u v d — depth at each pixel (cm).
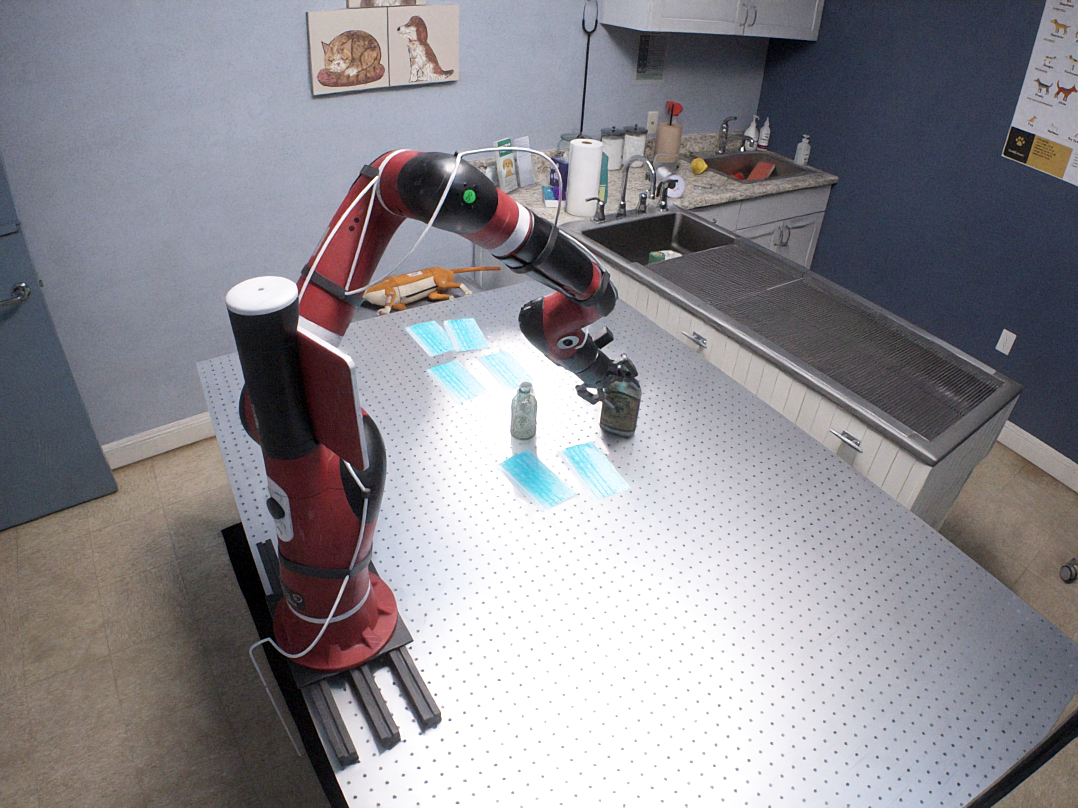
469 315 199.4
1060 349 265.3
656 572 123.4
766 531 133.2
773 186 311.5
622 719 98.5
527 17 260.2
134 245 217.8
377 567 120.5
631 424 153.3
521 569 122.4
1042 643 109.3
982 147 268.7
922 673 106.0
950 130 278.9
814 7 306.5
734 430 160.4
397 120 253.5
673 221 266.7
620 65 299.5
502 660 106.3
